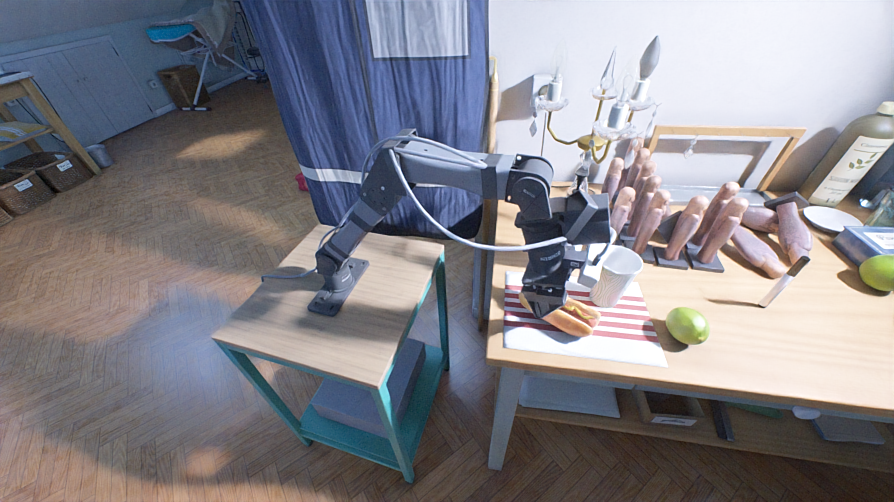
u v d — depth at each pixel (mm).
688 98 853
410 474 1038
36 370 1481
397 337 731
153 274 1919
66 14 3030
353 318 775
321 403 1060
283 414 1015
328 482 1113
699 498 1037
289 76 863
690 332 571
